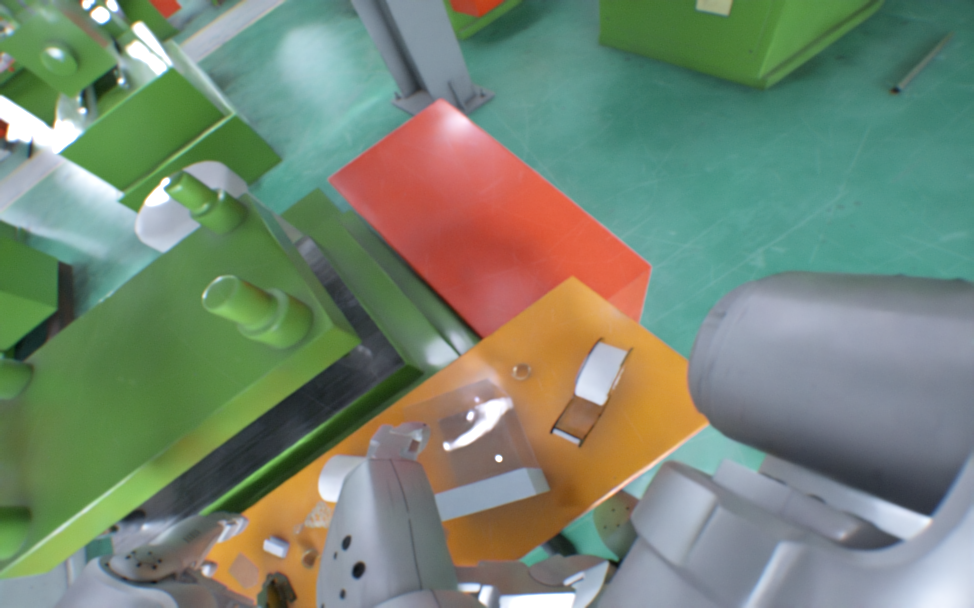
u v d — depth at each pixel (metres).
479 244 0.666
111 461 0.435
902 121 1.357
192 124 2.225
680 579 0.083
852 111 1.440
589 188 1.676
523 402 0.462
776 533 0.070
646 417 0.413
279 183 2.500
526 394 0.465
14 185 4.593
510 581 0.152
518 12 2.528
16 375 0.555
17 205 4.184
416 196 0.708
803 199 1.352
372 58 2.888
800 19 1.408
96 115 2.023
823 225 1.290
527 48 2.301
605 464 0.405
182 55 3.210
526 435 0.444
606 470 0.402
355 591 0.123
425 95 2.371
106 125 2.010
